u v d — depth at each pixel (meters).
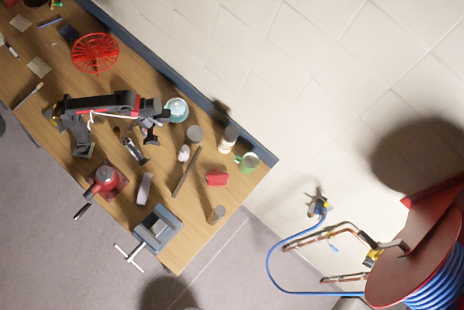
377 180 1.443
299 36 1.182
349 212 1.765
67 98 1.348
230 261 2.621
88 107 1.330
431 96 0.993
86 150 1.724
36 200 2.483
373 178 1.452
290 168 1.846
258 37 1.316
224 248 2.644
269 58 1.361
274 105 1.556
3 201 2.425
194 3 1.406
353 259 2.111
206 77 1.752
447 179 1.156
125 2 1.733
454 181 1.138
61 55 1.912
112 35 2.011
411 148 1.193
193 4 1.415
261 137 1.817
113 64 1.895
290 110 1.507
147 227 1.666
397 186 1.383
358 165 1.460
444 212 1.093
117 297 2.387
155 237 1.578
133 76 1.952
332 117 1.364
